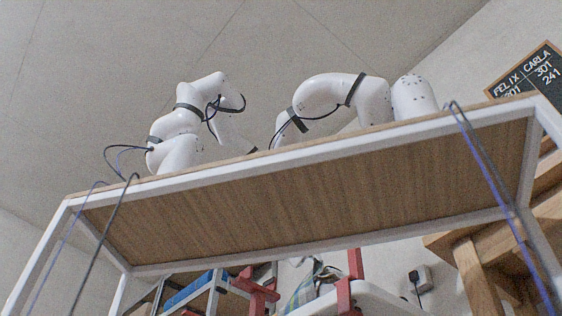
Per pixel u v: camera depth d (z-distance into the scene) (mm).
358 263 974
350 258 997
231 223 804
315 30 2071
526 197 679
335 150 630
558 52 1327
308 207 758
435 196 720
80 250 3657
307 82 1024
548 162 713
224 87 1219
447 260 916
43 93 2435
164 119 1105
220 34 2118
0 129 2670
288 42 2128
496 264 925
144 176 2890
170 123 1088
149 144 1070
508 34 1637
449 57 1937
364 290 867
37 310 3020
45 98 2462
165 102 2437
